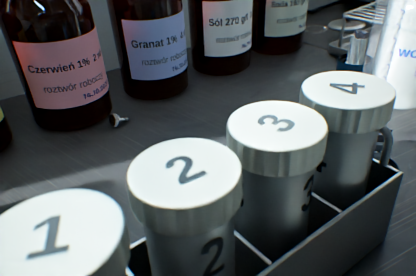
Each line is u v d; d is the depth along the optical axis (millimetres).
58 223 168
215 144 213
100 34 632
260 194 230
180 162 200
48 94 465
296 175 222
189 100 559
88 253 153
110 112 537
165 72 538
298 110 241
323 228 250
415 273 305
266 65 653
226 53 599
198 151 208
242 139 216
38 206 177
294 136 216
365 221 288
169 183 186
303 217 247
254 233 251
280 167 211
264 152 208
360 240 297
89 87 479
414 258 316
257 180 226
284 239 249
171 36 519
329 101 249
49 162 444
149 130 494
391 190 294
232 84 598
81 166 435
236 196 189
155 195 180
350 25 772
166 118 518
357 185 280
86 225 166
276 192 226
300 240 258
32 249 157
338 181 275
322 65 641
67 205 177
